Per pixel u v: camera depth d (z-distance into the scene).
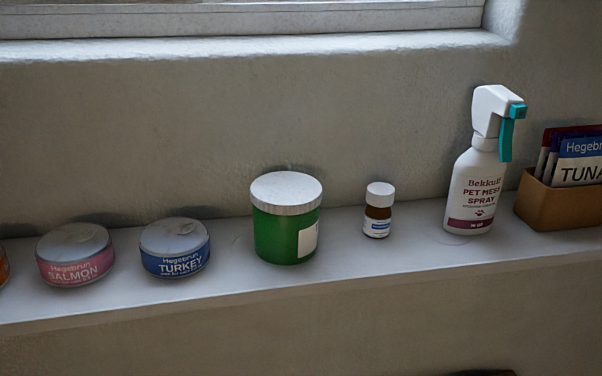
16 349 0.776
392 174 0.767
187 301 0.587
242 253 0.664
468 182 0.670
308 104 0.683
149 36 0.686
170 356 0.849
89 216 0.695
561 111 0.777
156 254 0.599
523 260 0.671
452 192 0.689
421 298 0.909
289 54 0.652
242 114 0.670
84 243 0.613
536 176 0.731
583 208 0.713
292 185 0.638
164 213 0.717
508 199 0.802
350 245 0.685
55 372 0.813
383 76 0.687
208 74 0.636
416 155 0.760
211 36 0.700
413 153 0.757
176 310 0.590
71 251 0.599
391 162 0.756
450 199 0.696
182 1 0.684
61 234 0.628
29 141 0.630
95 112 0.630
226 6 0.688
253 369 0.905
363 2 0.724
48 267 0.587
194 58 0.628
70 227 0.642
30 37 0.657
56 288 0.599
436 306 0.927
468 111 0.742
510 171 0.812
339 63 0.665
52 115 0.621
